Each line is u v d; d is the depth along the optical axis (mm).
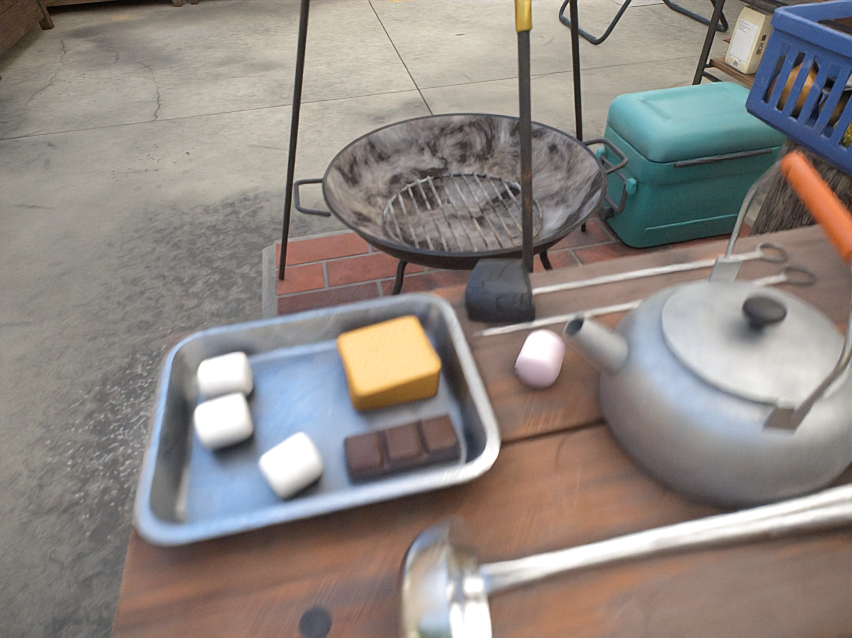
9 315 1191
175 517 315
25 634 717
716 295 332
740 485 293
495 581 284
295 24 2764
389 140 1044
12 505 855
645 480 329
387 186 1025
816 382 284
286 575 296
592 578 289
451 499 325
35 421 975
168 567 302
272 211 1463
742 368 291
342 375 395
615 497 322
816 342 301
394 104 1963
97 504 851
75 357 1089
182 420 362
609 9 2744
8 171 1694
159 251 1347
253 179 1596
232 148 1752
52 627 722
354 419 366
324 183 886
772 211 862
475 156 1075
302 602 286
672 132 1061
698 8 2697
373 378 363
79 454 920
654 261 484
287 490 309
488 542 305
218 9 3041
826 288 449
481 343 419
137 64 2400
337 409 373
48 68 2407
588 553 291
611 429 349
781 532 293
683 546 294
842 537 300
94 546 801
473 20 2695
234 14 2951
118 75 2304
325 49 2452
